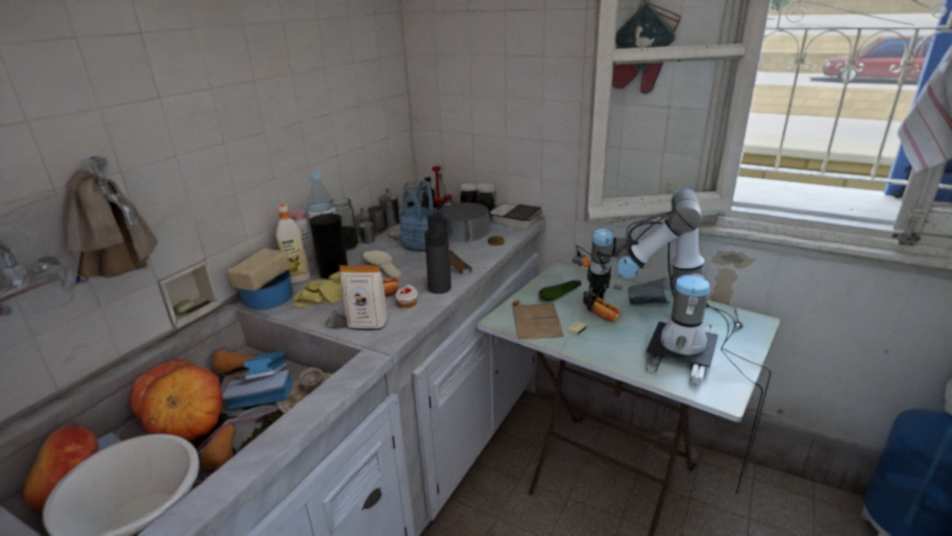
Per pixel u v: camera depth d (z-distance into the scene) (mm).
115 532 979
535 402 2630
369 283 1486
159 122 1413
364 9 1991
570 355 1685
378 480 1514
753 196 2091
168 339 1528
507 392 2304
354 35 1972
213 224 1609
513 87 2085
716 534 1969
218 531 1080
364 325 1535
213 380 1323
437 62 2193
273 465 1116
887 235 1702
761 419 2157
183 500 1037
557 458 2311
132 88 1339
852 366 1926
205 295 1668
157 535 971
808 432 2087
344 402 1286
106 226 1241
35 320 1249
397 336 1510
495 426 2236
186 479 1083
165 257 1497
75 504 1094
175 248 1518
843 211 1794
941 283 1698
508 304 1971
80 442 1157
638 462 2278
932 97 1458
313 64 1829
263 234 1779
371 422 1441
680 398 1506
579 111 2004
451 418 1869
